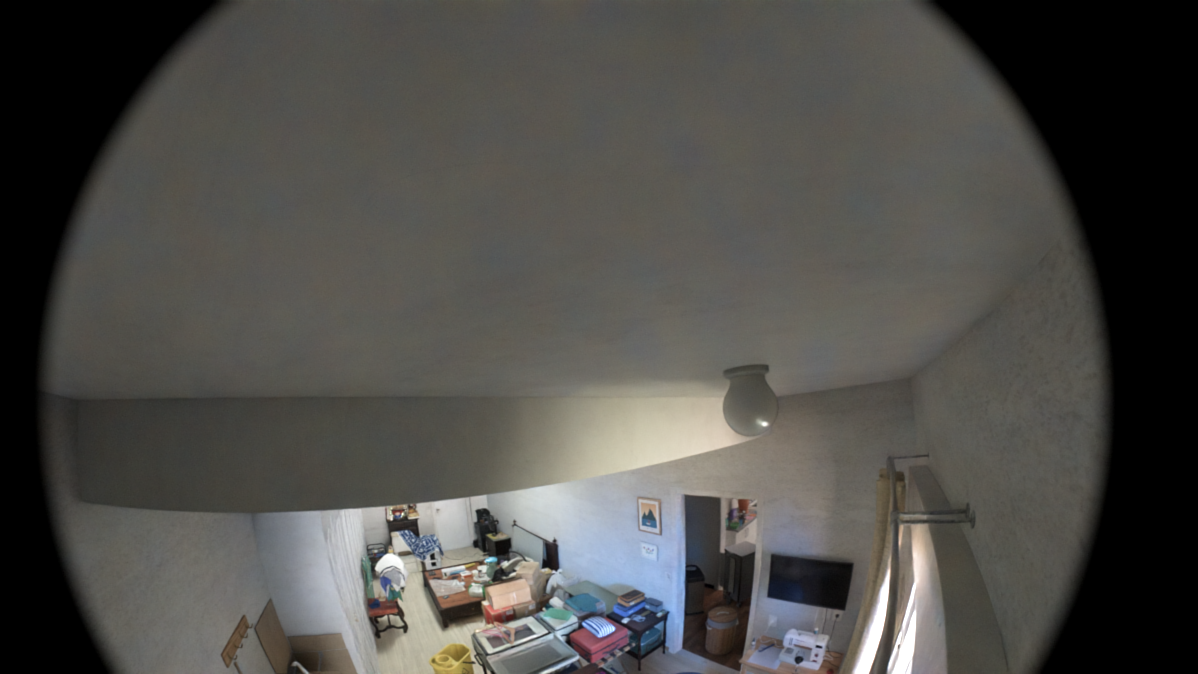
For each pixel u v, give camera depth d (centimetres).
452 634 347.2
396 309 25.2
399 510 629.3
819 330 39.2
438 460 83.1
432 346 38.0
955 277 15.3
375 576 504.0
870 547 149.6
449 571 488.6
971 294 17.2
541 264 21.2
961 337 35.9
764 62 5.3
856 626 92.4
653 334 40.9
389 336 31.8
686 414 152.7
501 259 19.9
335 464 66.0
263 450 54.2
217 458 45.2
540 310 30.1
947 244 11.4
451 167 10.9
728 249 19.3
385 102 6.5
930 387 78.0
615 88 7.6
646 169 12.1
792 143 8.9
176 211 5.1
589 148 10.8
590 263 21.5
